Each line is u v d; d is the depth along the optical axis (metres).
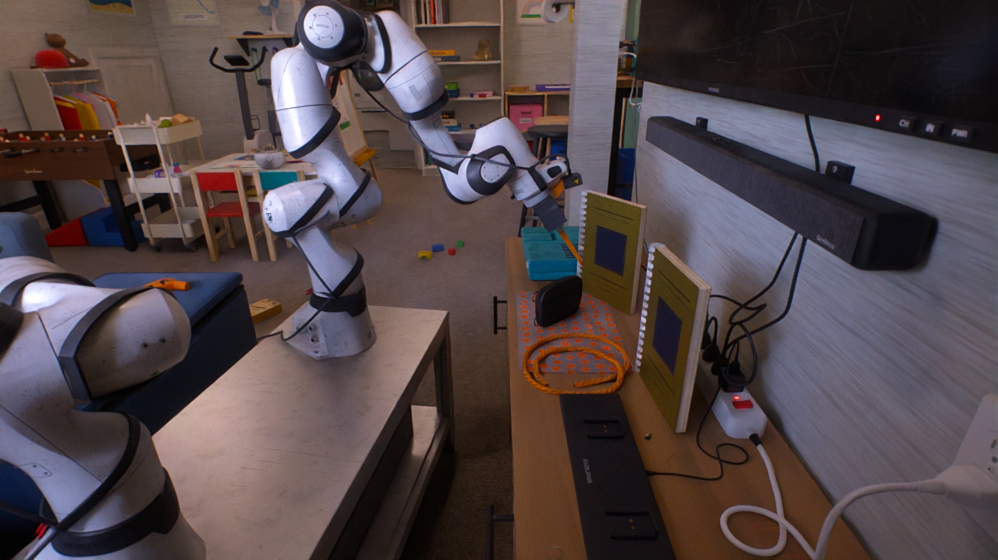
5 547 1.280
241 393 1.067
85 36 4.061
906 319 0.565
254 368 1.151
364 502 1.095
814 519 0.648
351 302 1.163
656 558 0.588
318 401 1.038
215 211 2.975
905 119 0.451
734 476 0.715
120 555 0.611
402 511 1.175
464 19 4.763
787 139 0.797
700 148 0.942
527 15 4.758
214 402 1.040
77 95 3.727
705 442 0.777
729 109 0.997
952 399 0.508
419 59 1.011
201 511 0.792
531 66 4.948
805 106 0.603
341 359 1.180
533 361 0.981
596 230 1.175
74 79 3.953
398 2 7.856
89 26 4.101
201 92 5.097
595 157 2.458
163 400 1.377
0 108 3.366
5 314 0.505
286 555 0.720
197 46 4.927
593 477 0.701
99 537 0.591
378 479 1.167
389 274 2.824
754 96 0.724
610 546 0.603
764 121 0.866
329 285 1.135
